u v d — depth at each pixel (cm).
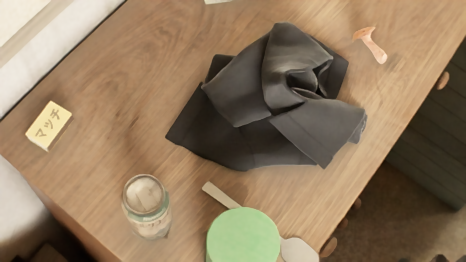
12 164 72.8
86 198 71.4
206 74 80.1
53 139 73.0
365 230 154.6
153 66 80.2
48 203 92.6
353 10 86.5
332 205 72.8
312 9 86.0
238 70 76.9
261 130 76.0
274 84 72.8
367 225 155.2
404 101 80.1
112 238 69.4
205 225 70.8
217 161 74.0
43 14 70.2
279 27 80.1
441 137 138.1
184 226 70.6
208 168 74.1
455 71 118.0
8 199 90.3
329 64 80.2
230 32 83.3
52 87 77.9
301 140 73.6
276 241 58.2
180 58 81.0
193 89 78.9
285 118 73.0
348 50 83.2
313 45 79.1
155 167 73.8
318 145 73.7
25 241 104.9
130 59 80.5
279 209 72.3
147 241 69.5
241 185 73.4
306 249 69.9
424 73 82.3
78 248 129.6
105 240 69.2
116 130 75.7
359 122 74.5
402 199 159.0
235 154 73.7
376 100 79.8
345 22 85.4
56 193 71.4
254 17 84.7
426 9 87.6
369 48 82.4
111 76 79.1
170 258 68.8
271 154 73.0
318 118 72.9
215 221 58.7
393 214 156.9
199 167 74.1
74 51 80.6
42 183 71.8
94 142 74.7
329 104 72.9
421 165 153.0
